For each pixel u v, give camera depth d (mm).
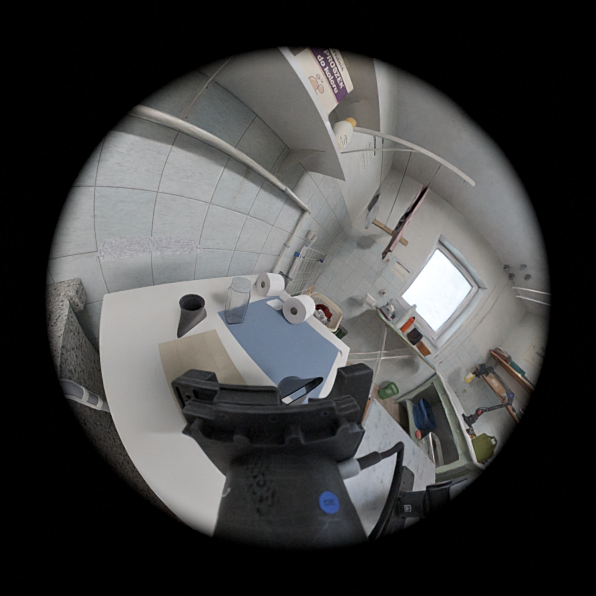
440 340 1061
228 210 326
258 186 333
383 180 1001
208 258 390
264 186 348
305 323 447
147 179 95
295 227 651
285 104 89
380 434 181
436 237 875
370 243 1310
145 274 220
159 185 127
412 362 1243
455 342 888
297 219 613
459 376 821
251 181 302
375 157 577
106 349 62
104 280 109
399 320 1147
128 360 86
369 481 78
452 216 683
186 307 193
